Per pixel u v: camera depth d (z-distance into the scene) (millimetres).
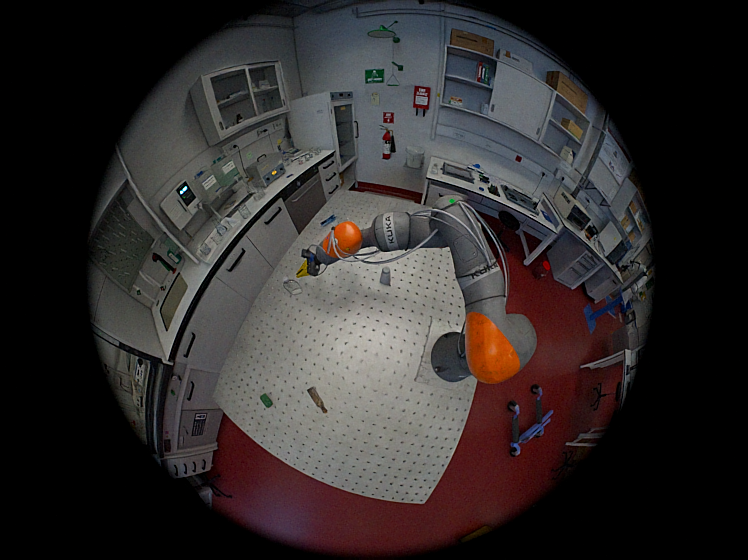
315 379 620
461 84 855
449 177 1475
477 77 617
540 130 663
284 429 471
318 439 462
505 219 1505
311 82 1236
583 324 1075
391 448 441
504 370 254
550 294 1456
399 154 1983
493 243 1947
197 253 773
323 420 517
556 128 563
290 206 1351
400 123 1588
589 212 892
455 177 1476
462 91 926
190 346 587
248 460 600
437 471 339
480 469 548
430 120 1418
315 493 508
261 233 1132
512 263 1758
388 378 623
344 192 1363
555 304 1365
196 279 702
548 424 557
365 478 346
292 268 943
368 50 764
